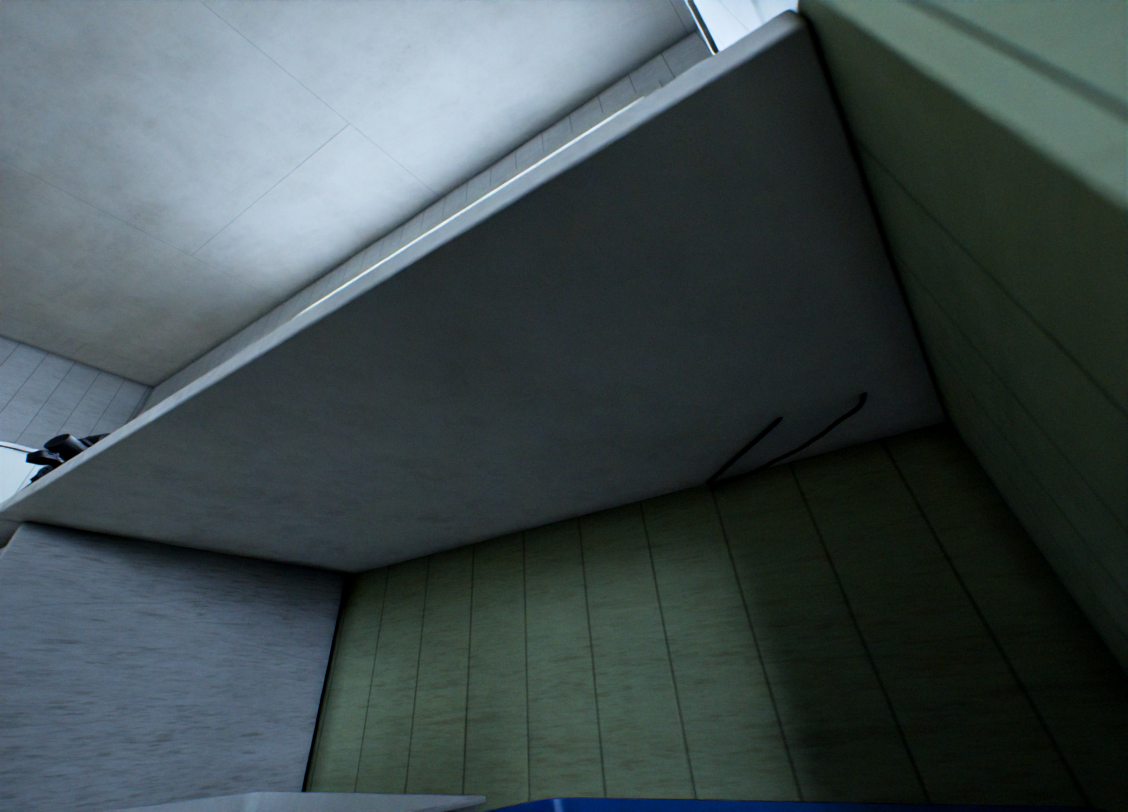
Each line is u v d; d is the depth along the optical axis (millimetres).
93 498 851
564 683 887
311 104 2084
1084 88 164
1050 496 415
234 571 1139
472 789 879
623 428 737
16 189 2334
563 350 574
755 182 403
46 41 1852
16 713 808
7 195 2357
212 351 3331
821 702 681
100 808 831
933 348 548
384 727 1046
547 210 415
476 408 670
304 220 2553
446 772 921
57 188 2340
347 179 2375
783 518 831
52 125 2102
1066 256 182
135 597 986
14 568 879
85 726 859
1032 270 214
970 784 572
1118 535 304
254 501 897
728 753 708
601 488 927
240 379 589
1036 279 215
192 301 2985
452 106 2119
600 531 1008
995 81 185
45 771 804
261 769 1016
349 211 2522
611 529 996
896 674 655
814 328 563
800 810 515
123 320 3089
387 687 1095
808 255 471
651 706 792
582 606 945
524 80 2047
